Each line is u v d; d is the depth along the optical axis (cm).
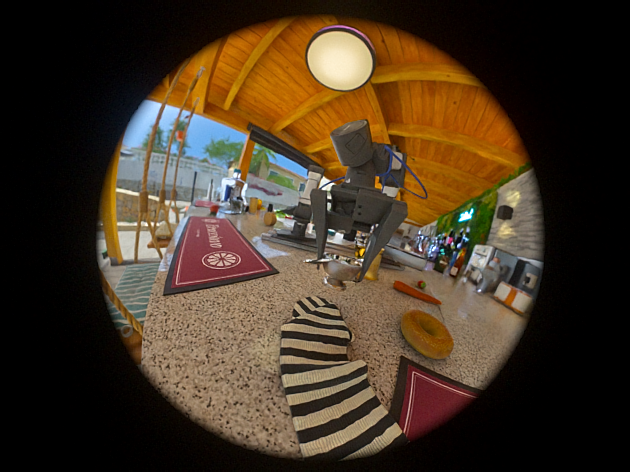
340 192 14.4
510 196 51.5
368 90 76.9
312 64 46.8
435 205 313.4
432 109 72.5
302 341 11.8
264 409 5.1
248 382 6.8
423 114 84.8
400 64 45.2
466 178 121.0
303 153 227.5
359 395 7.2
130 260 72.5
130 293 18.3
